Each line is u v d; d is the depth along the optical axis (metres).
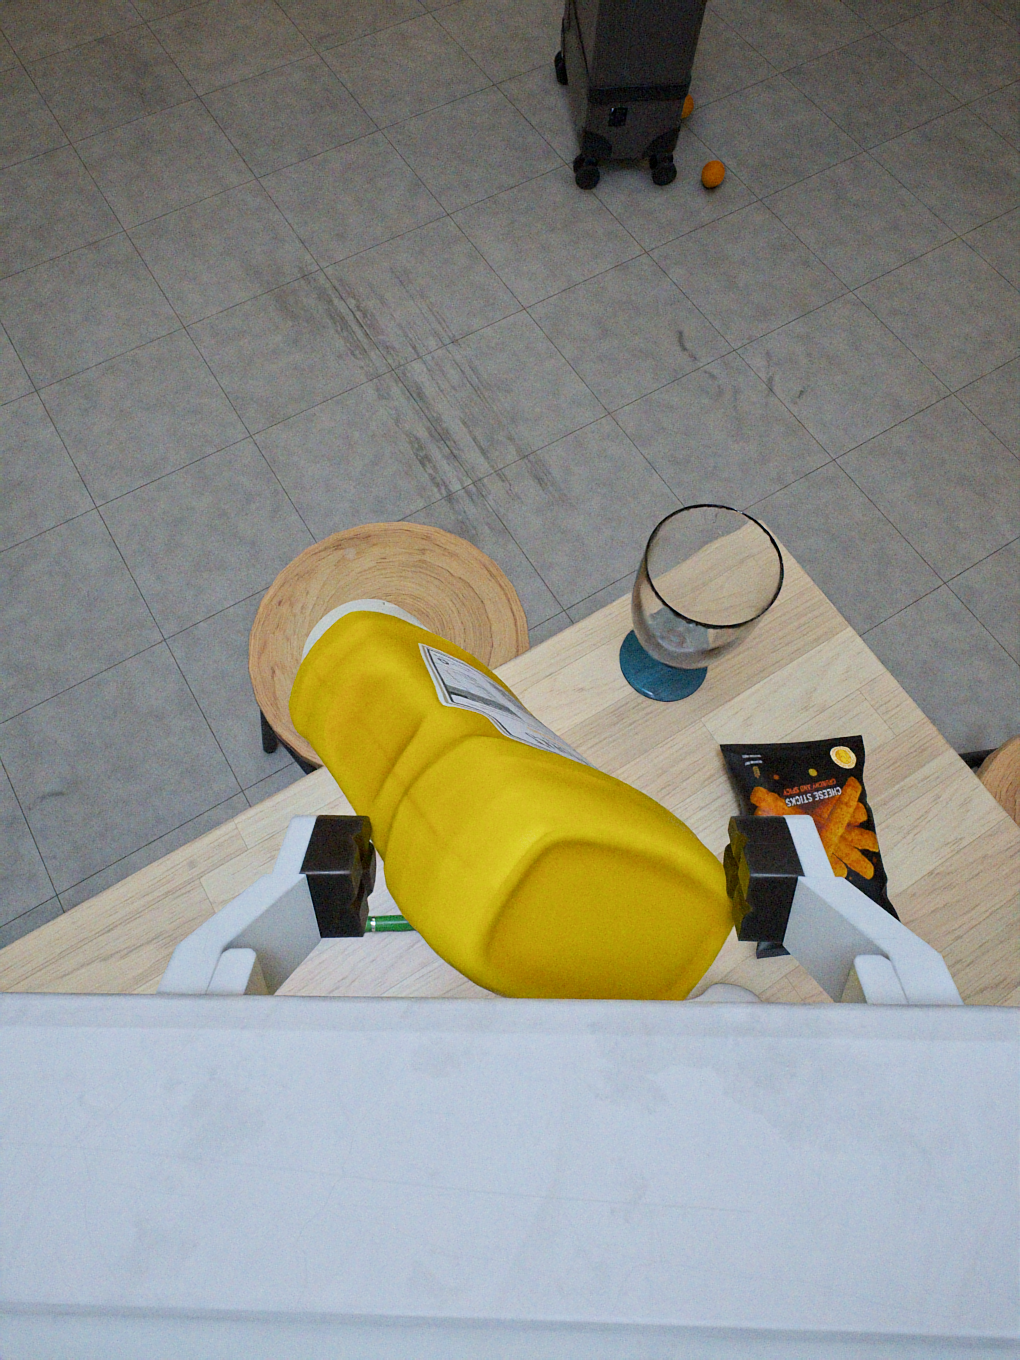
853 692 0.611
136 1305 0.089
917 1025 0.111
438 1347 0.087
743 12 2.063
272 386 1.618
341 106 1.912
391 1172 0.099
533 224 1.787
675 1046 0.110
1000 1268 0.088
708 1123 0.102
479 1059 0.109
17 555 1.474
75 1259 0.093
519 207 1.805
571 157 1.864
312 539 1.495
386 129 1.887
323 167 1.839
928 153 1.890
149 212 1.781
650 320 1.695
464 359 1.650
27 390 1.605
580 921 0.150
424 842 0.147
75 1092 0.108
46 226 1.761
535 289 1.720
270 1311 0.088
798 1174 0.097
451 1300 0.088
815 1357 0.085
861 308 1.717
